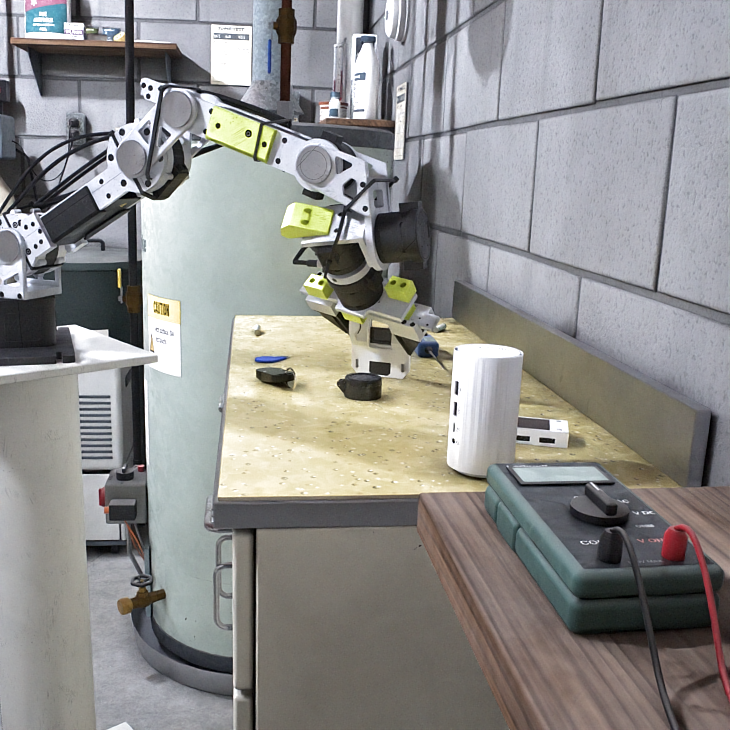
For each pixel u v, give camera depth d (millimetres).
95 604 2159
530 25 1219
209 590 1802
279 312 1655
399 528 712
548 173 1147
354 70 2474
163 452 1804
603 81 963
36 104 2820
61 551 1165
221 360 1678
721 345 722
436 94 1841
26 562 1143
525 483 526
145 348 1836
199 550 1790
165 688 1818
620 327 923
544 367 1101
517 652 403
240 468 755
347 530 706
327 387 1052
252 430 867
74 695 1224
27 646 1172
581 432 901
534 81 1201
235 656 725
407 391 1047
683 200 784
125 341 2658
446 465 783
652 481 759
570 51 1065
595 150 989
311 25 2878
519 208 1273
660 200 831
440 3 1799
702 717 355
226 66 2867
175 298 1695
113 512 1899
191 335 1690
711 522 568
